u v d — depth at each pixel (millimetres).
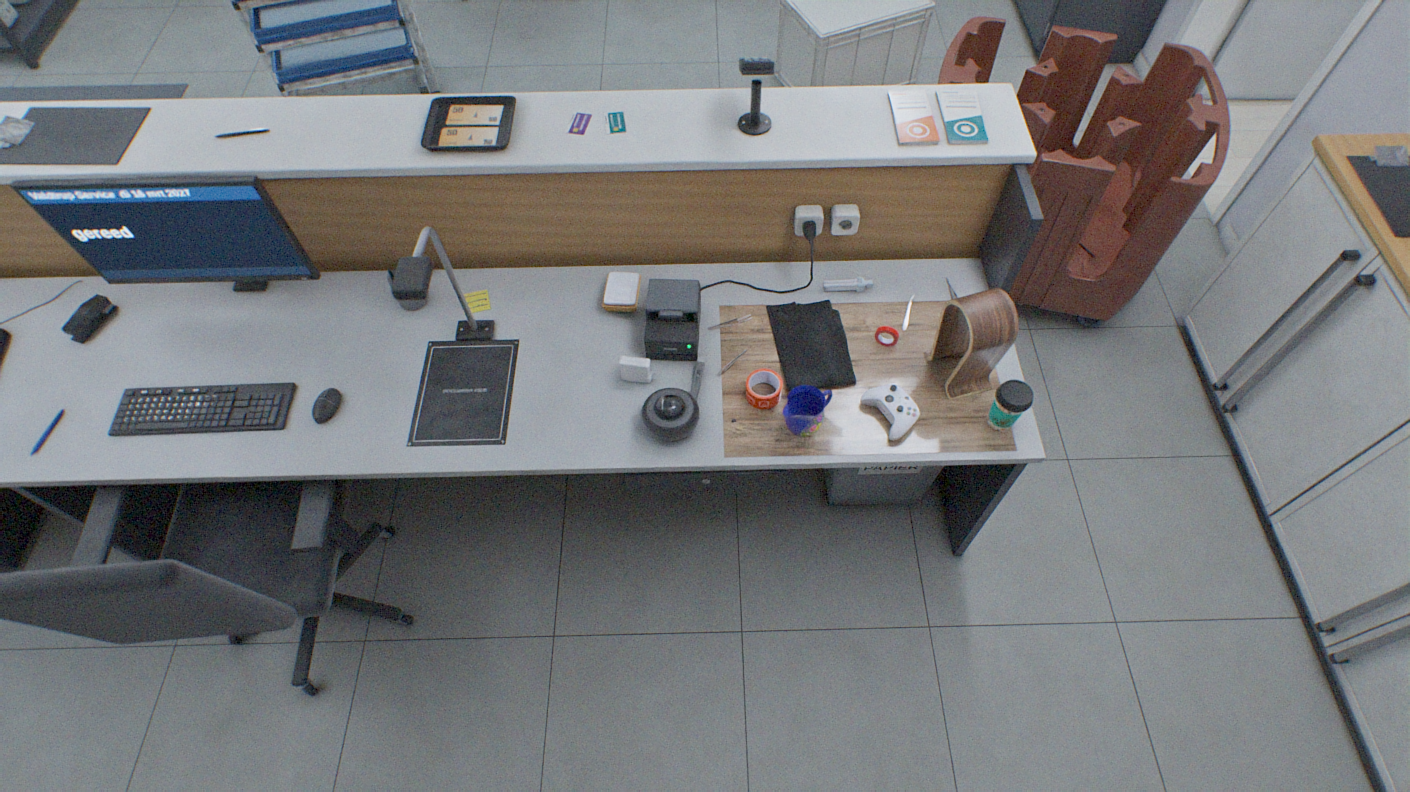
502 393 2018
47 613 1535
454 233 2167
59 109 2074
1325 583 2328
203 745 2283
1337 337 2262
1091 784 2217
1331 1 3371
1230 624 2454
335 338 2116
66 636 2453
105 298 2137
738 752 2266
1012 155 1970
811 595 2510
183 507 2131
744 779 2228
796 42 3610
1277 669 2381
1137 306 3128
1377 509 2140
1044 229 2633
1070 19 3742
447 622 2470
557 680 2375
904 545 2598
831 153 1974
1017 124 2029
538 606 2496
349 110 2072
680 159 1965
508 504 2684
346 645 2434
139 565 1455
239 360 2079
